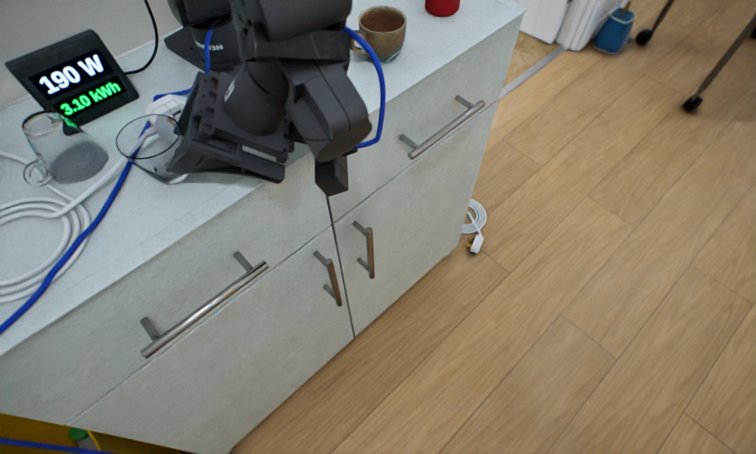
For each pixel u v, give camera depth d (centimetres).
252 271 51.9
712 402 113.5
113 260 43.2
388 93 56.3
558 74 184.5
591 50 193.2
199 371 66.1
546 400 113.7
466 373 117.5
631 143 162.9
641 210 146.3
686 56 190.3
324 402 113.6
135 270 43.5
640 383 116.0
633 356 119.8
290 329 80.7
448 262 135.9
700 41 195.8
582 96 177.0
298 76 32.1
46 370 43.7
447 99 67.3
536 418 111.3
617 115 171.0
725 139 163.6
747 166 156.4
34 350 41.0
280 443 108.4
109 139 52.1
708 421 111.0
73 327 42.5
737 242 139.4
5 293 40.9
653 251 137.8
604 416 111.6
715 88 178.9
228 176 49.0
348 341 112.4
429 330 124.1
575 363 118.8
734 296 129.4
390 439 108.8
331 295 78.1
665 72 184.7
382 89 40.0
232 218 49.0
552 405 113.0
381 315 126.6
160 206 46.7
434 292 130.4
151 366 56.2
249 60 33.3
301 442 108.5
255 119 39.4
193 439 81.1
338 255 76.1
